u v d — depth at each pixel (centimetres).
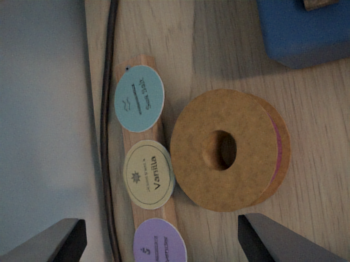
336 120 20.7
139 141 27.6
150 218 26.8
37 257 7.6
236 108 22.1
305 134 21.8
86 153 33.9
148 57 28.2
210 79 25.8
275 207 22.8
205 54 26.1
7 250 26.1
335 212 20.6
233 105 22.2
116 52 31.3
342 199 20.4
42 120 30.9
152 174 26.7
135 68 27.9
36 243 8.5
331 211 20.7
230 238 24.5
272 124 20.9
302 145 21.9
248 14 24.2
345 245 20.1
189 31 27.0
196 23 26.6
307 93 21.8
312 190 21.4
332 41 16.9
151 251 26.6
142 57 27.7
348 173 20.2
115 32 31.5
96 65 32.8
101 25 32.6
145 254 26.9
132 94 28.0
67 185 31.6
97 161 34.7
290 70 22.4
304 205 21.7
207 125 23.2
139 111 27.6
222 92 22.6
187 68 27.0
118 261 29.9
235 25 24.7
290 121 22.4
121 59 31.0
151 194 26.7
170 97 27.8
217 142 24.6
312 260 7.2
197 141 23.6
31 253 7.9
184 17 27.3
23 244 8.4
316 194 21.3
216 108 22.9
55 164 31.1
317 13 17.1
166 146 27.9
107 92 31.2
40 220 28.9
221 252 24.9
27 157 29.1
